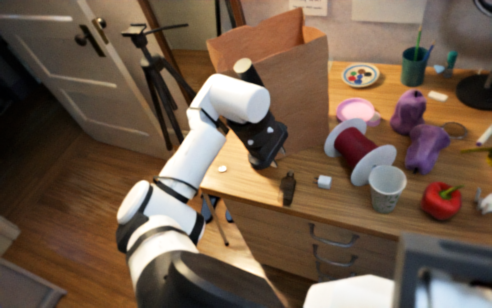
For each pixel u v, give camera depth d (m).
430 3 0.963
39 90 3.160
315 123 0.931
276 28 0.860
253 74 0.630
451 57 0.989
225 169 1.017
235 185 0.975
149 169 2.154
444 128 0.929
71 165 2.360
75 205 2.107
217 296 0.270
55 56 1.764
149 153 2.193
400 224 0.789
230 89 0.604
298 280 1.499
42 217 2.109
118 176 2.180
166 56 1.557
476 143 0.867
